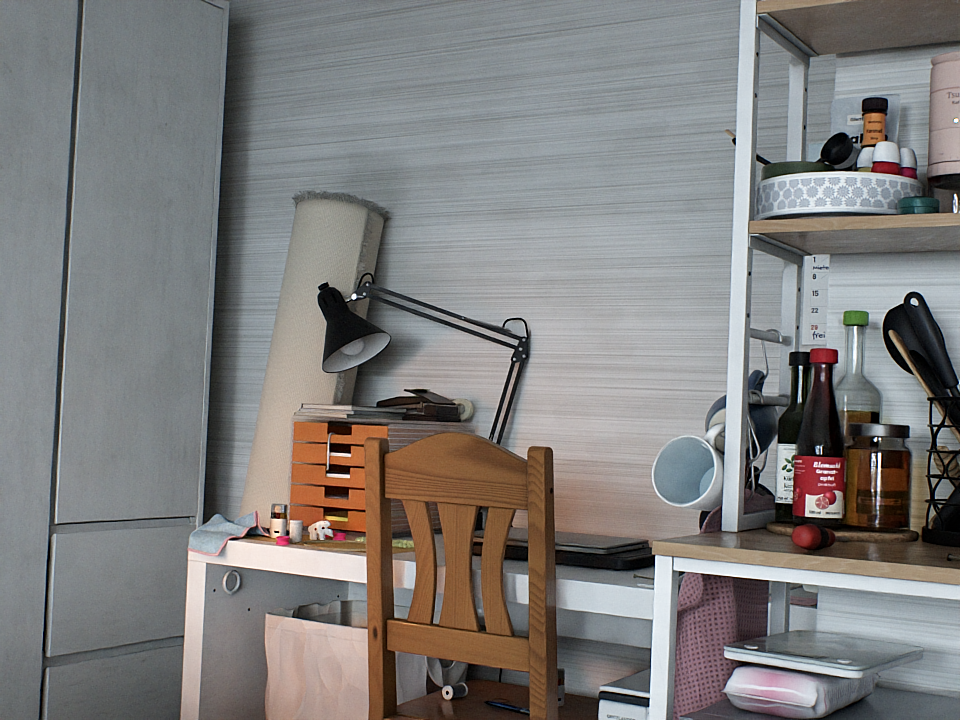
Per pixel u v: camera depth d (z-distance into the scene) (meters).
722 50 2.901
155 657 3.280
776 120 2.827
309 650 2.722
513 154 3.168
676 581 1.417
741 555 1.363
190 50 3.344
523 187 3.149
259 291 3.566
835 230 1.526
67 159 3.018
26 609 2.943
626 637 2.748
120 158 3.153
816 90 2.784
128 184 3.176
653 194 2.970
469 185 3.230
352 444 3.184
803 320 2.762
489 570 2.279
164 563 3.301
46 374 2.979
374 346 3.137
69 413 3.037
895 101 1.670
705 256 2.896
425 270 3.285
